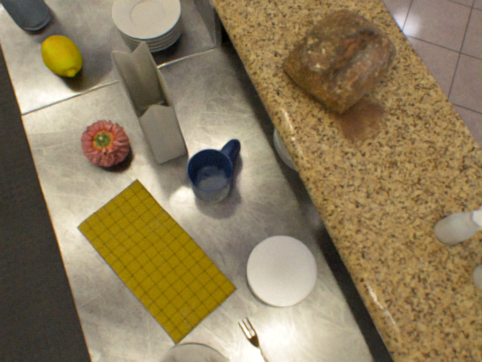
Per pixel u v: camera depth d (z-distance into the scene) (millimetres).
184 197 798
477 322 577
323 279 750
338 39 626
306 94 693
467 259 606
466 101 1945
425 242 613
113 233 769
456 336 571
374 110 684
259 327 722
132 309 729
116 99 866
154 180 808
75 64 843
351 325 724
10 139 1701
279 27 737
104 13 938
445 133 672
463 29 2081
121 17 864
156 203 787
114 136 784
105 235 768
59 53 821
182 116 855
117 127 794
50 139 834
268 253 645
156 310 726
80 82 878
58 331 1461
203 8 876
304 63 643
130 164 819
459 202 634
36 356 1433
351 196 635
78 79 881
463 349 565
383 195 636
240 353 707
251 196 800
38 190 1630
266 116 857
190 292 736
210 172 805
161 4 884
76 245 765
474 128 1899
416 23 2089
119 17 862
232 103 866
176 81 882
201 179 800
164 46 887
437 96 695
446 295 588
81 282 743
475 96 1954
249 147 834
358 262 605
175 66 894
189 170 747
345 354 709
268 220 785
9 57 897
